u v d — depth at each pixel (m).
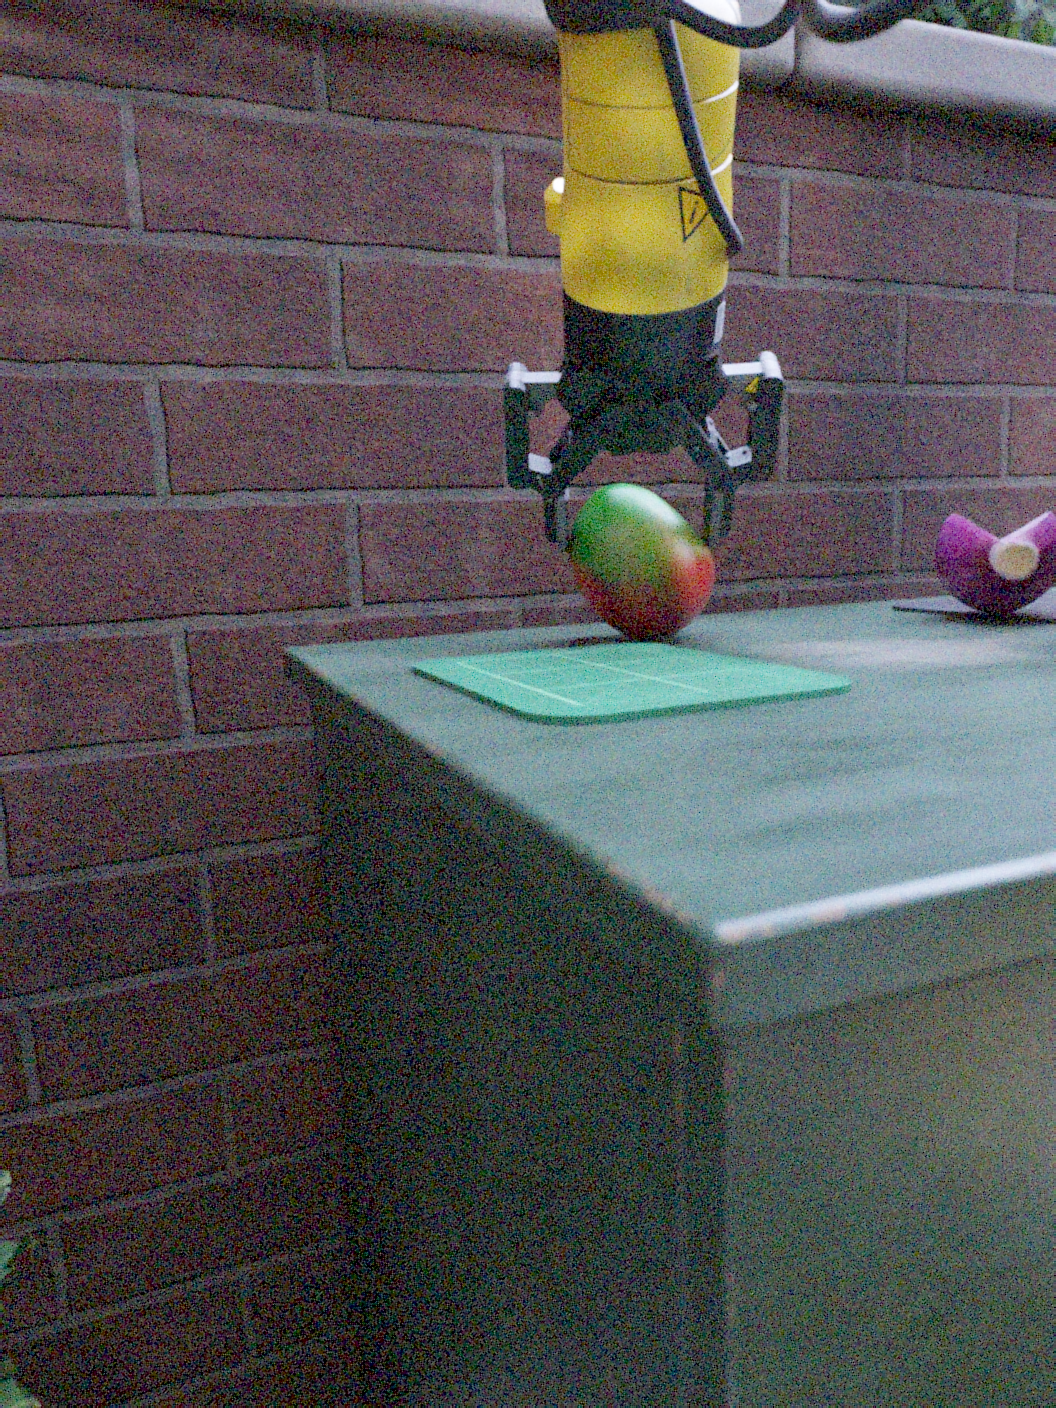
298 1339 0.702
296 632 0.630
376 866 0.465
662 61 0.348
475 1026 0.333
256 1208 0.676
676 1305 0.209
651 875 0.176
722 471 0.506
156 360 0.577
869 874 0.172
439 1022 0.380
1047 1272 0.222
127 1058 0.629
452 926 0.348
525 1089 0.289
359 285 0.614
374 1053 0.520
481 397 0.654
